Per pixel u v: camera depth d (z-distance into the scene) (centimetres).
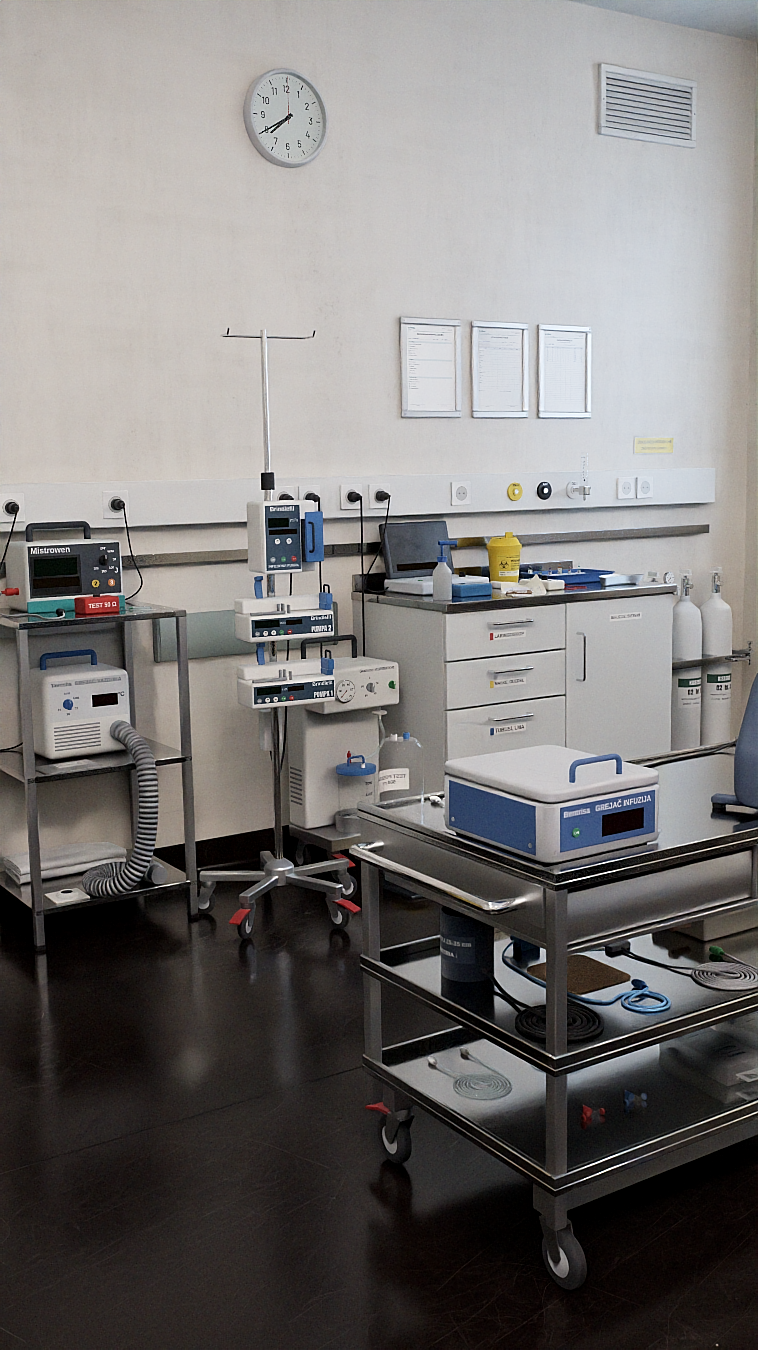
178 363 435.9
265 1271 230.6
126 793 443.6
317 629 392.7
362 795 443.6
